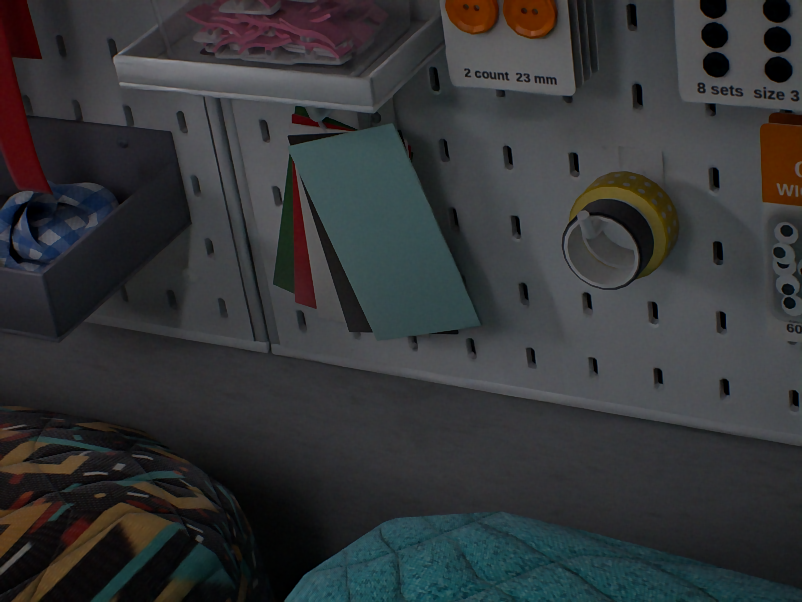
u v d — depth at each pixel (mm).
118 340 1020
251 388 990
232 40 754
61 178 936
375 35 744
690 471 876
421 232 802
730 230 767
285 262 861
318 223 831
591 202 748
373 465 977
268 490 1028
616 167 777
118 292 967
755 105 677
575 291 823
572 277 820
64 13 878
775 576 886
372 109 712
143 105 886
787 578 883
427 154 821
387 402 947
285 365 968
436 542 729
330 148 802
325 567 748
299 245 848
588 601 685
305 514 1025
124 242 864
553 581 697
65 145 922
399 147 783
